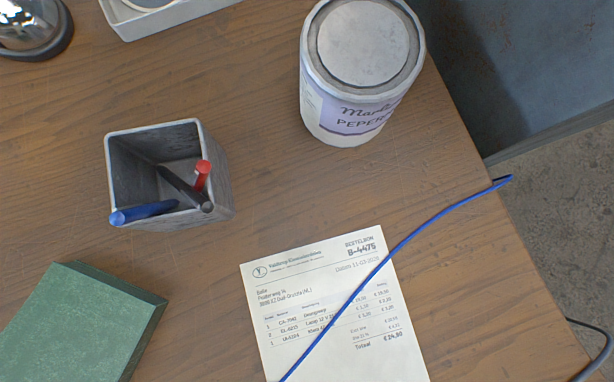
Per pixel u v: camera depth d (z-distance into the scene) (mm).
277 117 378
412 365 337
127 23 363
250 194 363
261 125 377
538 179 1354
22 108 374
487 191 364
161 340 337
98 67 384
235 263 351
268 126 376
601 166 1367
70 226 354
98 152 368
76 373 300
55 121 372
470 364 339
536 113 384
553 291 1283
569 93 340
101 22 393
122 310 309
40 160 365
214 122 376
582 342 1256
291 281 348
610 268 1302
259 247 354
